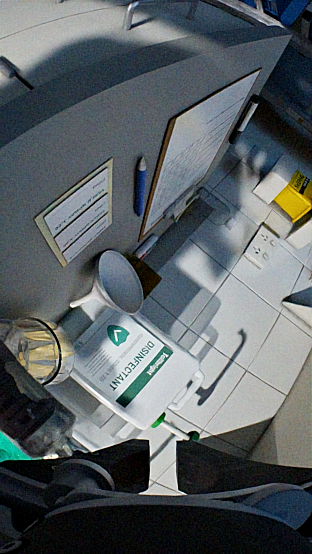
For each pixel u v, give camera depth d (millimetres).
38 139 121
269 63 385
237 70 293
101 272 375
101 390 354
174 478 382
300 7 828
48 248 211
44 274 236
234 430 490
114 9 281
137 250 554
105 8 282
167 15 306
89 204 222
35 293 244
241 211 856
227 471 54
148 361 402
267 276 755
